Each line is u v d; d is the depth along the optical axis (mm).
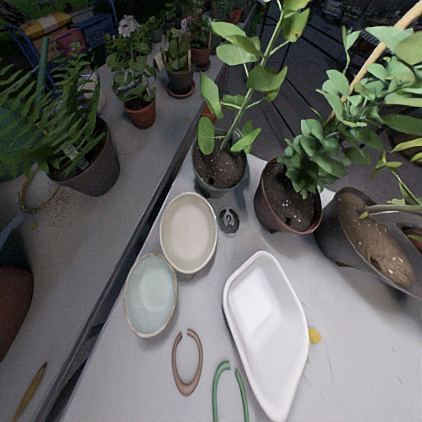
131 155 399
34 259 225
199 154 302
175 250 251
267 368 143
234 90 1818
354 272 224
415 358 179
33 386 155
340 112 133
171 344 177
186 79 517
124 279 670
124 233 276
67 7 4206
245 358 137
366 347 177
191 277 236
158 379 156
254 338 174
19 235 246
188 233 277
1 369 164
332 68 2480
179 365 164
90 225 279
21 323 179
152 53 845
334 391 157
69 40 1012
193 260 239
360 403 157
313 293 210
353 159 154
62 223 273
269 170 283
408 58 78
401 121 110
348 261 197
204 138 280
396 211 180
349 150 162
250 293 212
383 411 157
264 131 1386
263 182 267
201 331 188
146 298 203
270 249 263
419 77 81
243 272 217
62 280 212
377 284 214
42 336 174
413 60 77
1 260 222
